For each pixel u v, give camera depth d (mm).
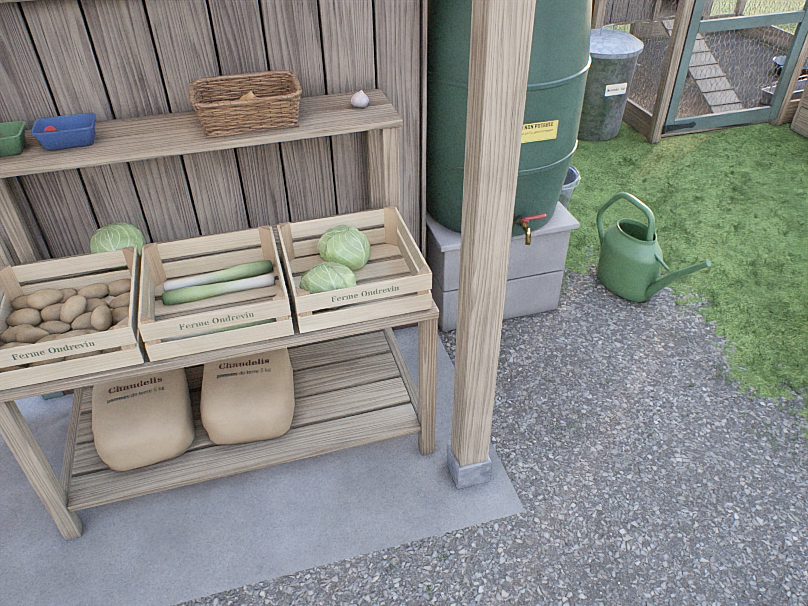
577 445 2128
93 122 1655
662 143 3886
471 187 1402
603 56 3580
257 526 1908
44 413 2267
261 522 1918
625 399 2283
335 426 2026
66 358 1551
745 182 3496
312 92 1922
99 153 1641
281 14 1771
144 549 1856
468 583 1767
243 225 2123
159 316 1732
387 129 1794
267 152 1997
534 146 2074
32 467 1681
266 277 1798
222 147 1689
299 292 1589
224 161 1976
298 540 1871
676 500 1960
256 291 1800
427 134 2184
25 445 1632
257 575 1790
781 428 2171
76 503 1821
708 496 1970
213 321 1561
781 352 2458
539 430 2180
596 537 1869
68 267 1749
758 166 3638
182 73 1793
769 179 3518
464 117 2035
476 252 1467
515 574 1785
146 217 2016
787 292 2744
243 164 1999
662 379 2357
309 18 1797
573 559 1817
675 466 2058
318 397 2121
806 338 2517
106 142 1691
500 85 1238
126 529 1907
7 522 1931
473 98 1296
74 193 1911
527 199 2214
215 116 1663
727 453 2094
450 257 2360
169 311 1737
